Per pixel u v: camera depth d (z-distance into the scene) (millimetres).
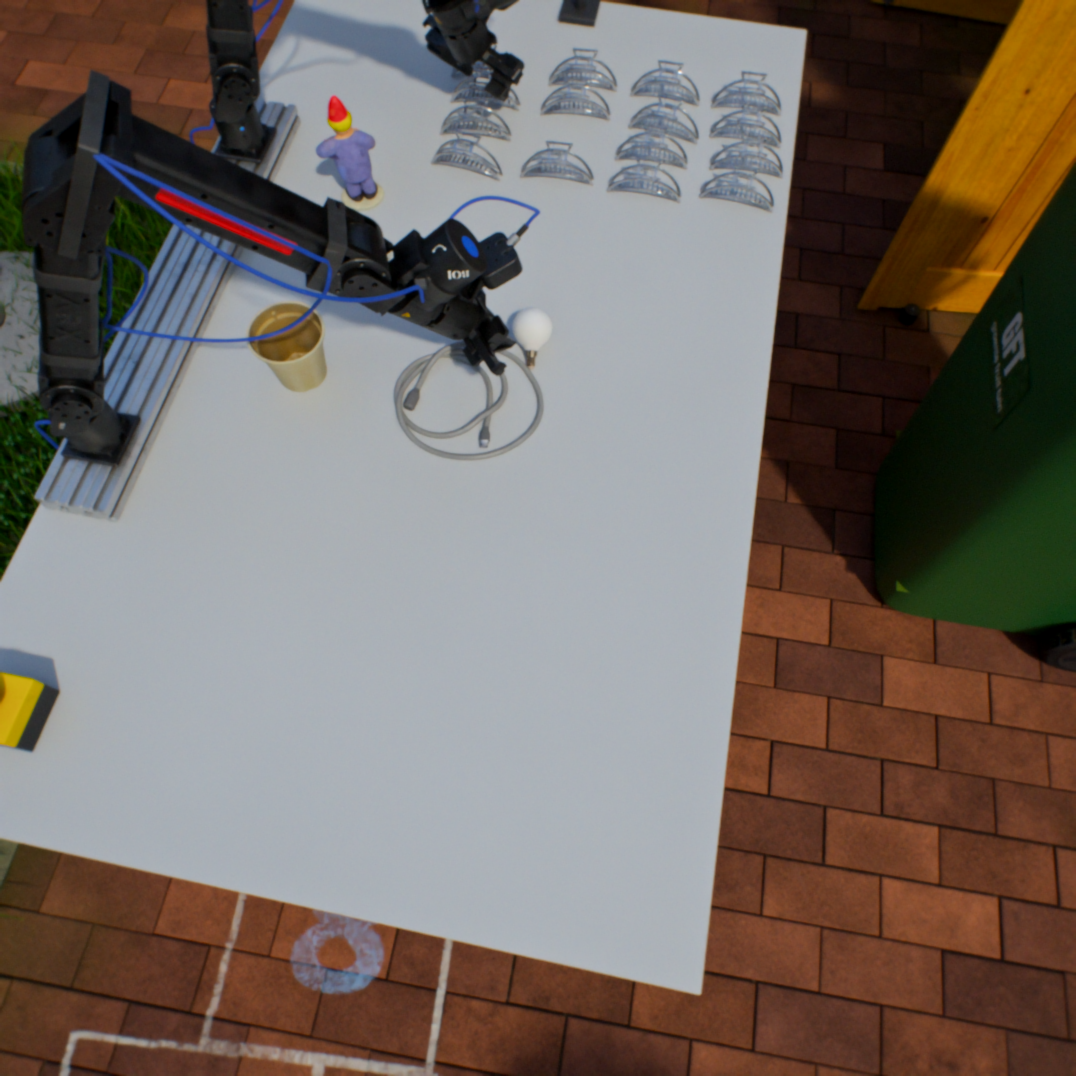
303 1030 1382
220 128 1145
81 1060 1362
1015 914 1464
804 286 2042
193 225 715
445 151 1236
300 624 931
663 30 1353
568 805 854
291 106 1229
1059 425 1049
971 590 1490
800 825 1524
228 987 1408
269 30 2416
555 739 881
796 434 1867
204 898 1464
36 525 979
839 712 1610
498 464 1018
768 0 2491
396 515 988
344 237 774
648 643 926
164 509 989
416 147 1239
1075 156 1596
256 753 872
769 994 1410
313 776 863
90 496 961
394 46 1331
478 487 1005
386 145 1240
